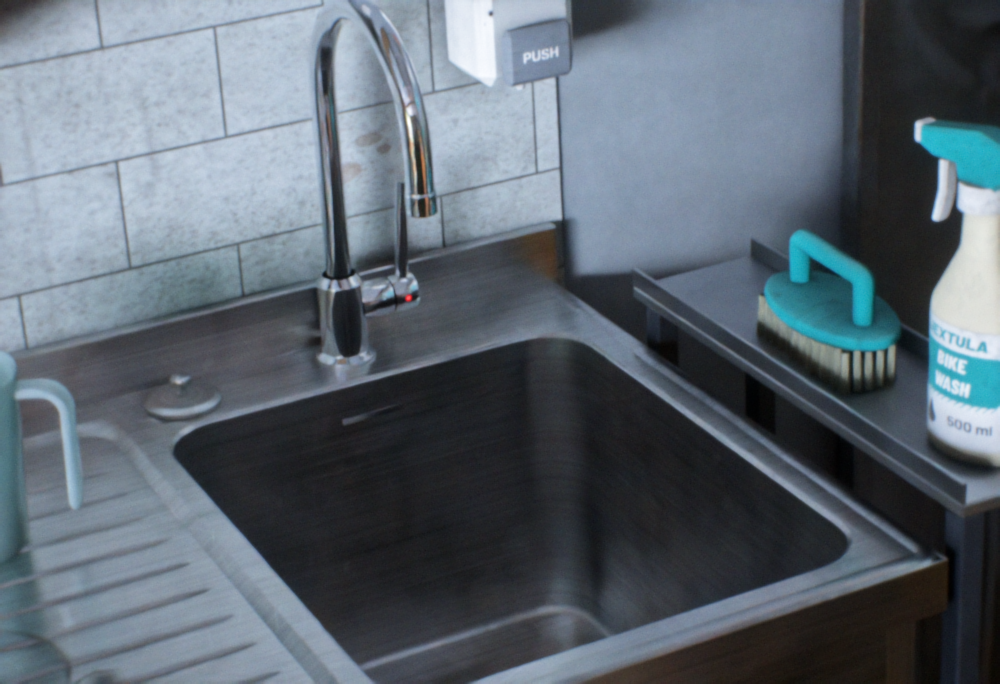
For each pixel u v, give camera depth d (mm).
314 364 2127
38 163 1990
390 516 2154
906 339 1997
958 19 2366
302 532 2116
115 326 2077
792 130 2346
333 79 2019
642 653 1666
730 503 1966
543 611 2261
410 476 2150
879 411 1897
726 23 2264
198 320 2096
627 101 2244
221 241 2095
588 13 2189
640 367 2086
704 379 2407
